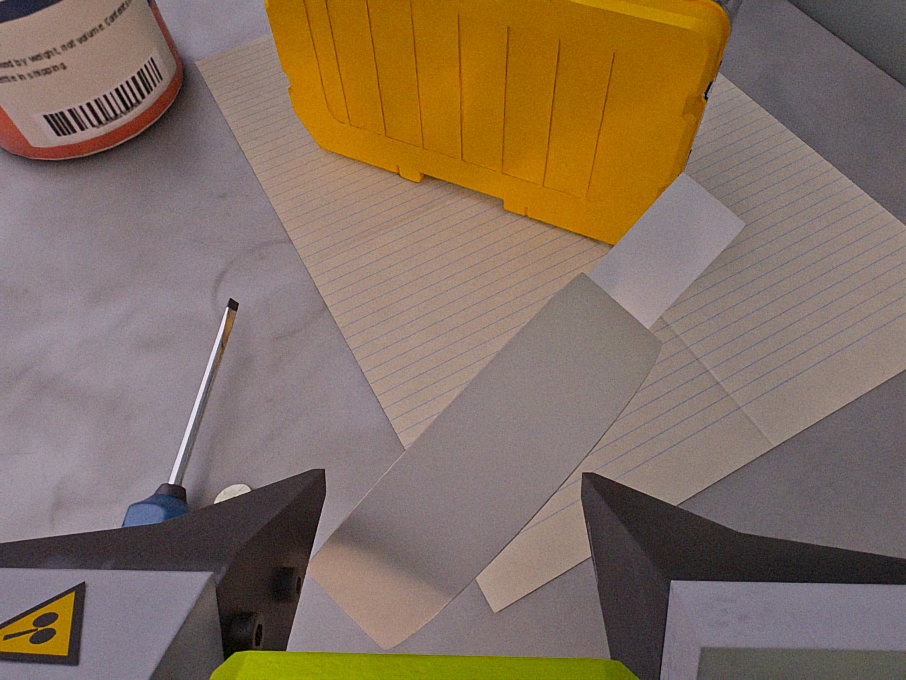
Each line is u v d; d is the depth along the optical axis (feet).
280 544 0.363
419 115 1.155
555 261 1.193
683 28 0.831
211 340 1.152
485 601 0.909
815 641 0.231
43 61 1.207
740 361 1.070
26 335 1.180
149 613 0.245
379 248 1.232
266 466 1.028
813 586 0.259
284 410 1.075
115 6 1.245
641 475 0.984
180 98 1.486
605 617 0.384
